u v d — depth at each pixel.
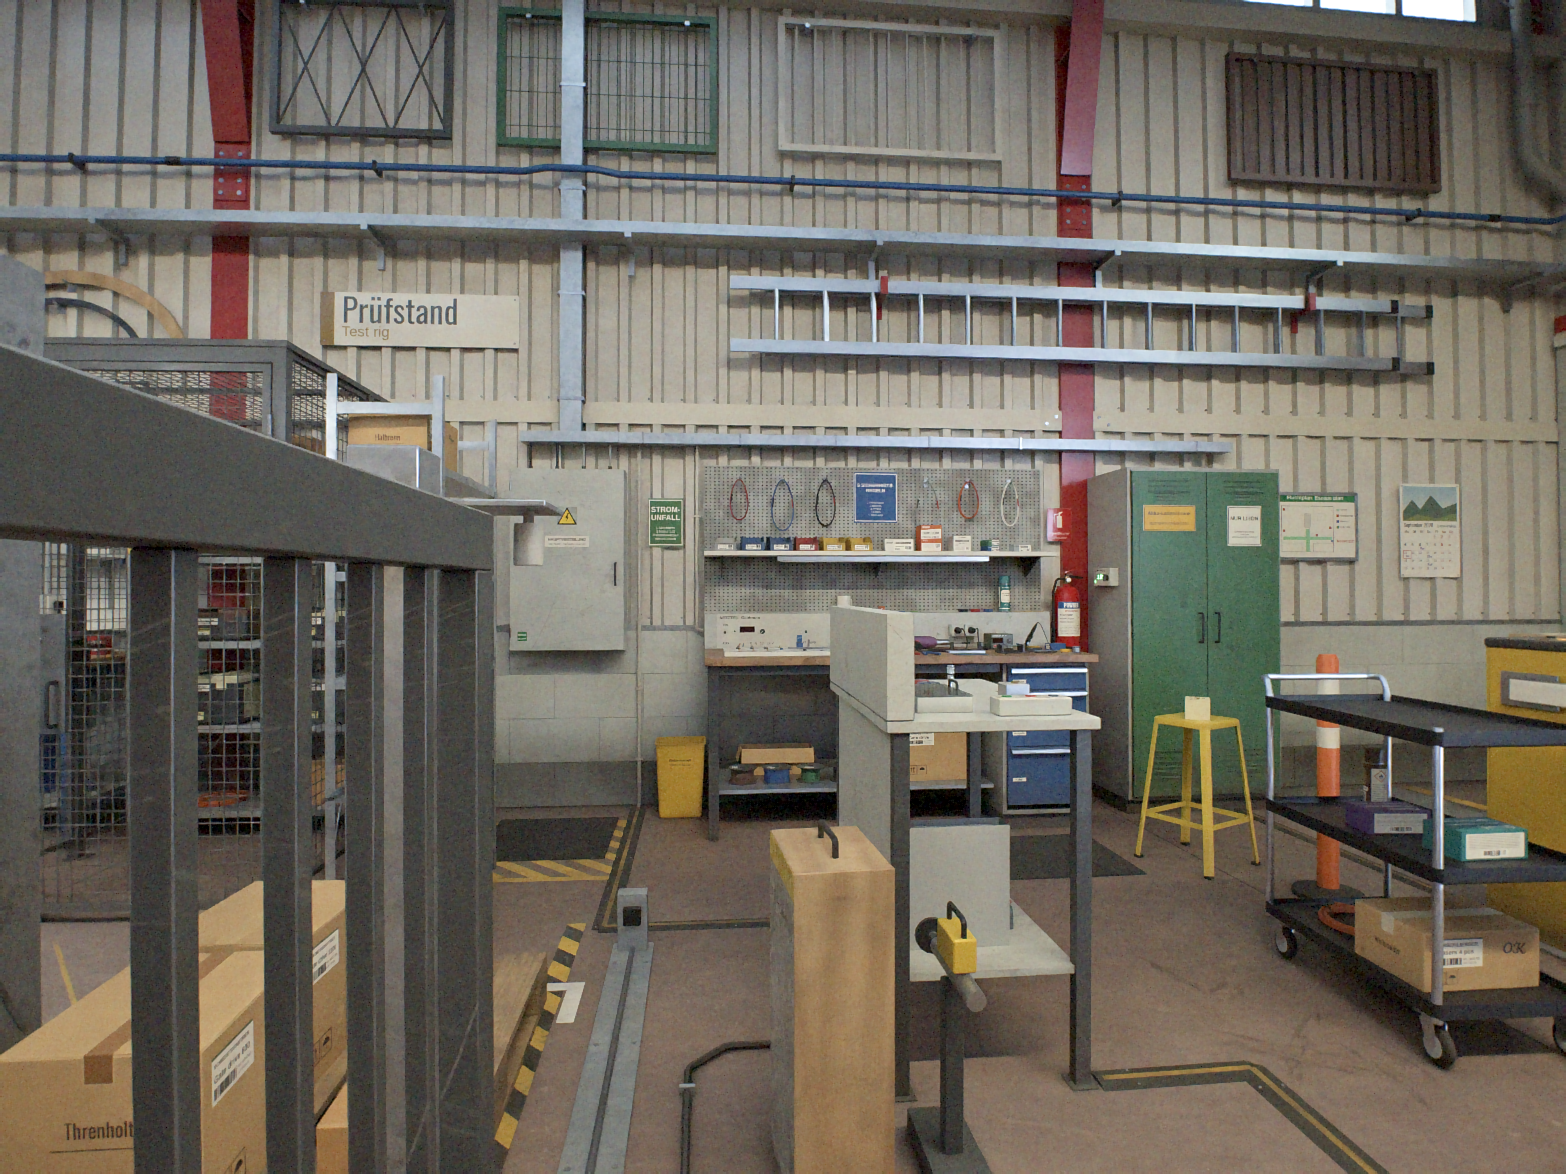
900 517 4.956
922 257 5.060
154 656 0.361
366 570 0.589
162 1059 0.360
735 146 4.966
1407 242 5.316
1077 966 2.076
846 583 4.923
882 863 1.656
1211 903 3.282
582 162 4.767
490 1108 0.862
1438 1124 1.897
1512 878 2.113
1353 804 2.571
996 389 5.091
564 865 3.770
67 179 4.625
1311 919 2.731
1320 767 3.345
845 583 4.922
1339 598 5.277
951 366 5.068
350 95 4.693
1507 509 5.392
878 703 2.122
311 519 0.472
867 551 4.667
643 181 4.915
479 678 0.831
